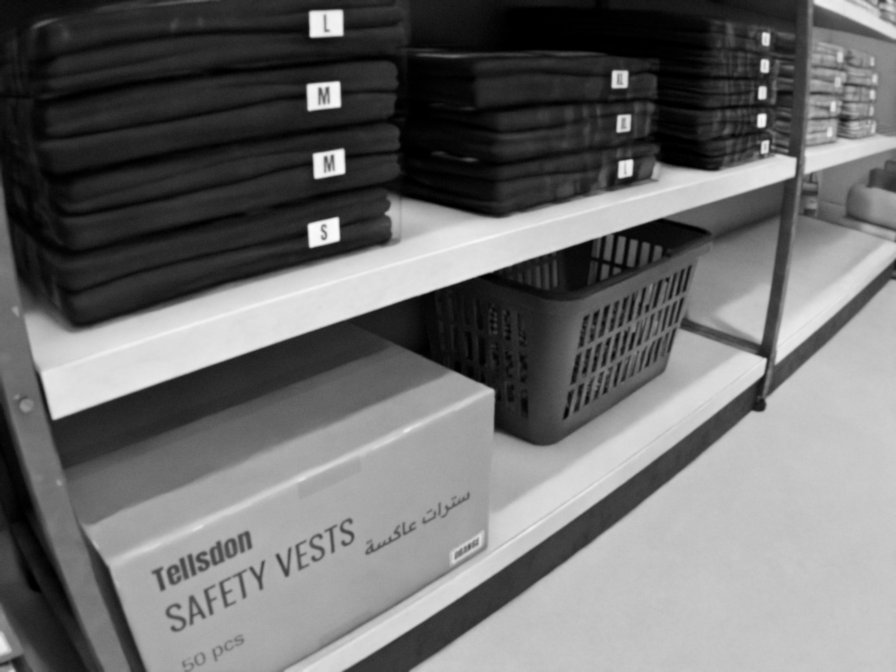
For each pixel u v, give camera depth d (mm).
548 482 928
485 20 1138
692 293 1545
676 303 1122
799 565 922
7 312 377
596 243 1519
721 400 1143
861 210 2140
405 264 579
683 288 1171
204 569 545
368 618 704
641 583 917
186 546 527
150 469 598
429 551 738
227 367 776
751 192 2044
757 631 817
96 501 551
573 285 1323
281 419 679
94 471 590
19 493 836
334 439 646
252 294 517
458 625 828
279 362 786
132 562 496
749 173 976
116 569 488
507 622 863
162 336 453
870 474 1107
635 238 1219
